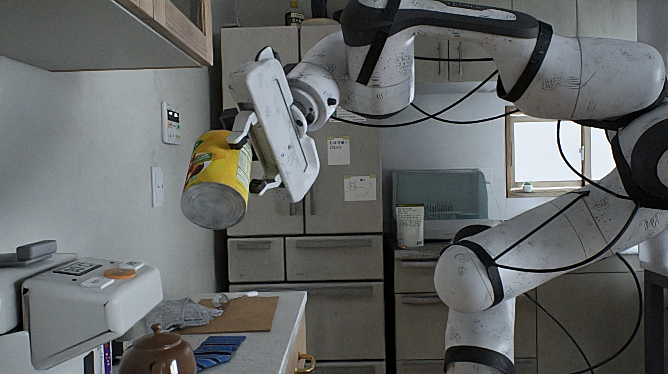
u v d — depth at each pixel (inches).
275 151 25.76
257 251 83.13
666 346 84.91
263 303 52.01
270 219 82.90
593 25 93.48
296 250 82.97
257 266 83.21
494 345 31.65
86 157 44.21
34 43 30.72
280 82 25.55
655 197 25.70
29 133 36.29
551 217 28.81
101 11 25.12
